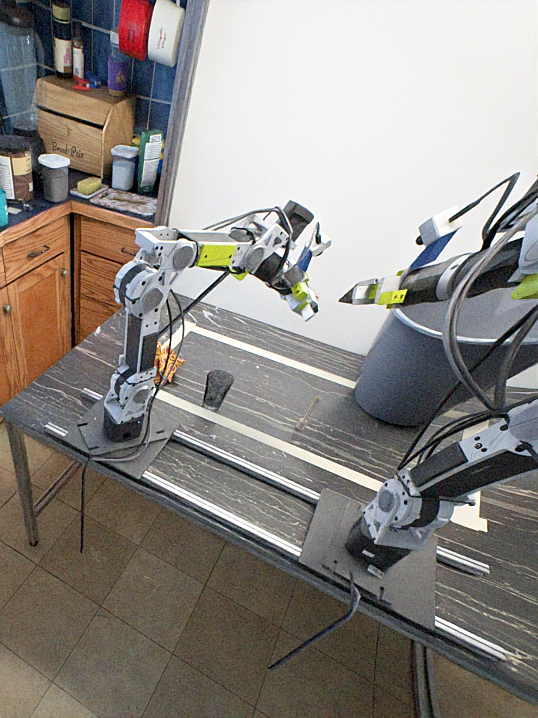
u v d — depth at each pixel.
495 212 0.703
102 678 1.376
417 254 1.157
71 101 1.842
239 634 1.493
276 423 1.128
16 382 1.955
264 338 1.401
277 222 0.820
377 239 1.170
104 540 1.712
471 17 1.008
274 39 1.097
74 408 1.129
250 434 1.095
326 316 1.344
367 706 1.378
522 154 1.049
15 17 1.508
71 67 1.927
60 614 1.506
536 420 0.559
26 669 1.382
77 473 1.939
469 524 0.943
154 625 1.498
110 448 0.989
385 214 1.139
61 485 1.628
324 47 1.070
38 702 1.322
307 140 1.132
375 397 1.116
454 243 1.127
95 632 1.471
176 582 1.609
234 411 1.152
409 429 1.138
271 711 1.341
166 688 1.366
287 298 0.907
